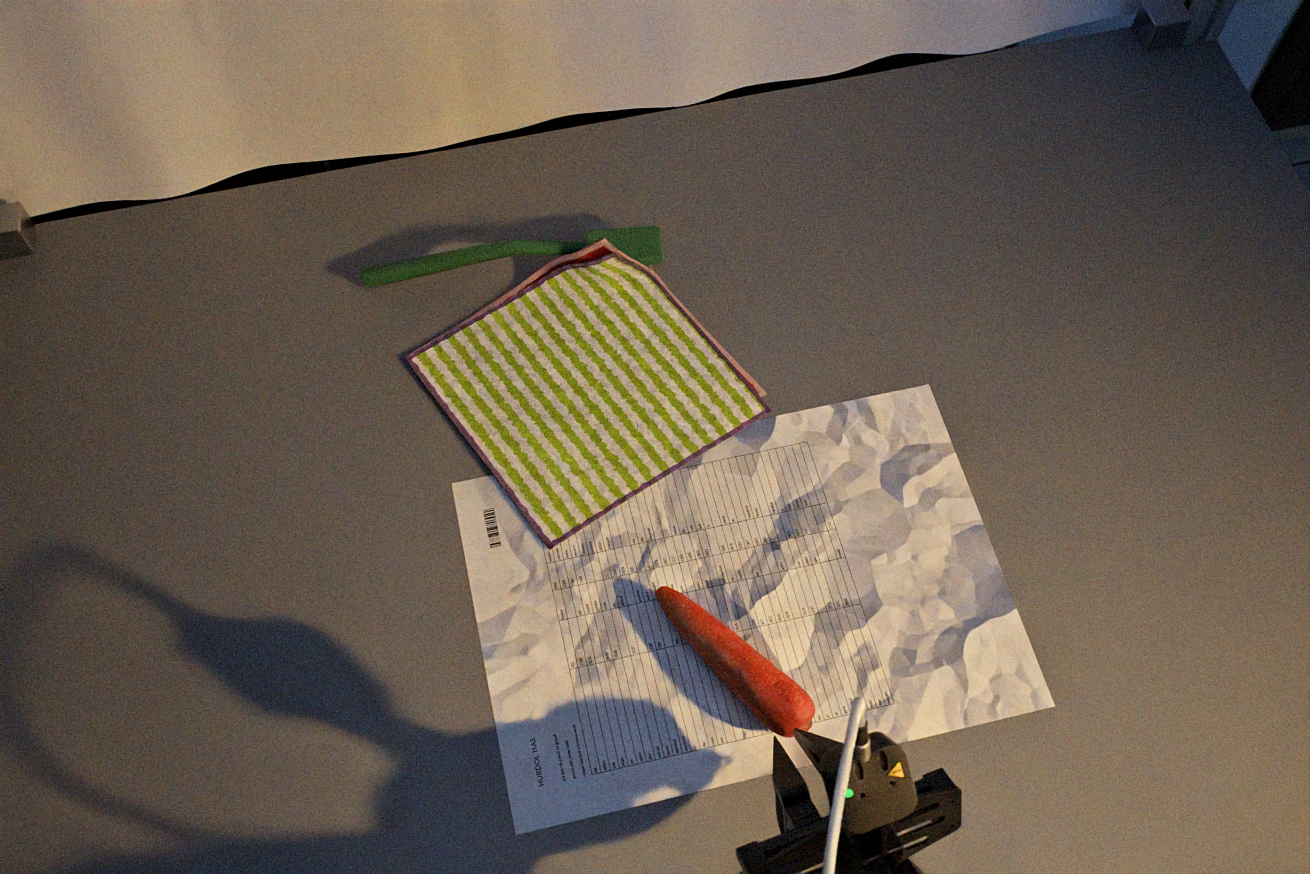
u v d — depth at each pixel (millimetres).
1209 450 1106
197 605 1038
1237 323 1167
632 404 1121
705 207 1228
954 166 1252
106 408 1123
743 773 975
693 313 1171
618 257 1136
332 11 1098
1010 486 1089
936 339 1158
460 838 952
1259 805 965
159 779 972
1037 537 1067
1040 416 1121
